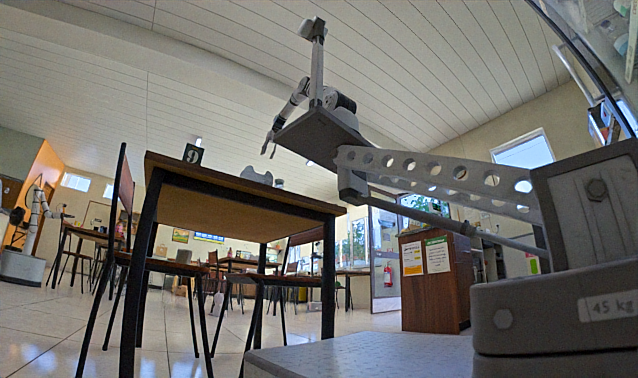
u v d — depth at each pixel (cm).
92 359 61.9
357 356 48.3
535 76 235.0
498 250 282.4
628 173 18.7
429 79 274.8
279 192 86.6
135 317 50.2
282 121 146.4
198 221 109.6
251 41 235.6
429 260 190.4
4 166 302.0
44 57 199.2
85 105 299.7
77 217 489.9
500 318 18.8
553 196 26.5
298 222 103.3
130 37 189.6
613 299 11.8
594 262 20.2
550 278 16.7
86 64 228.3
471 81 266.6
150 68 224.8
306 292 631.1
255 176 88.4
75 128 352.2
